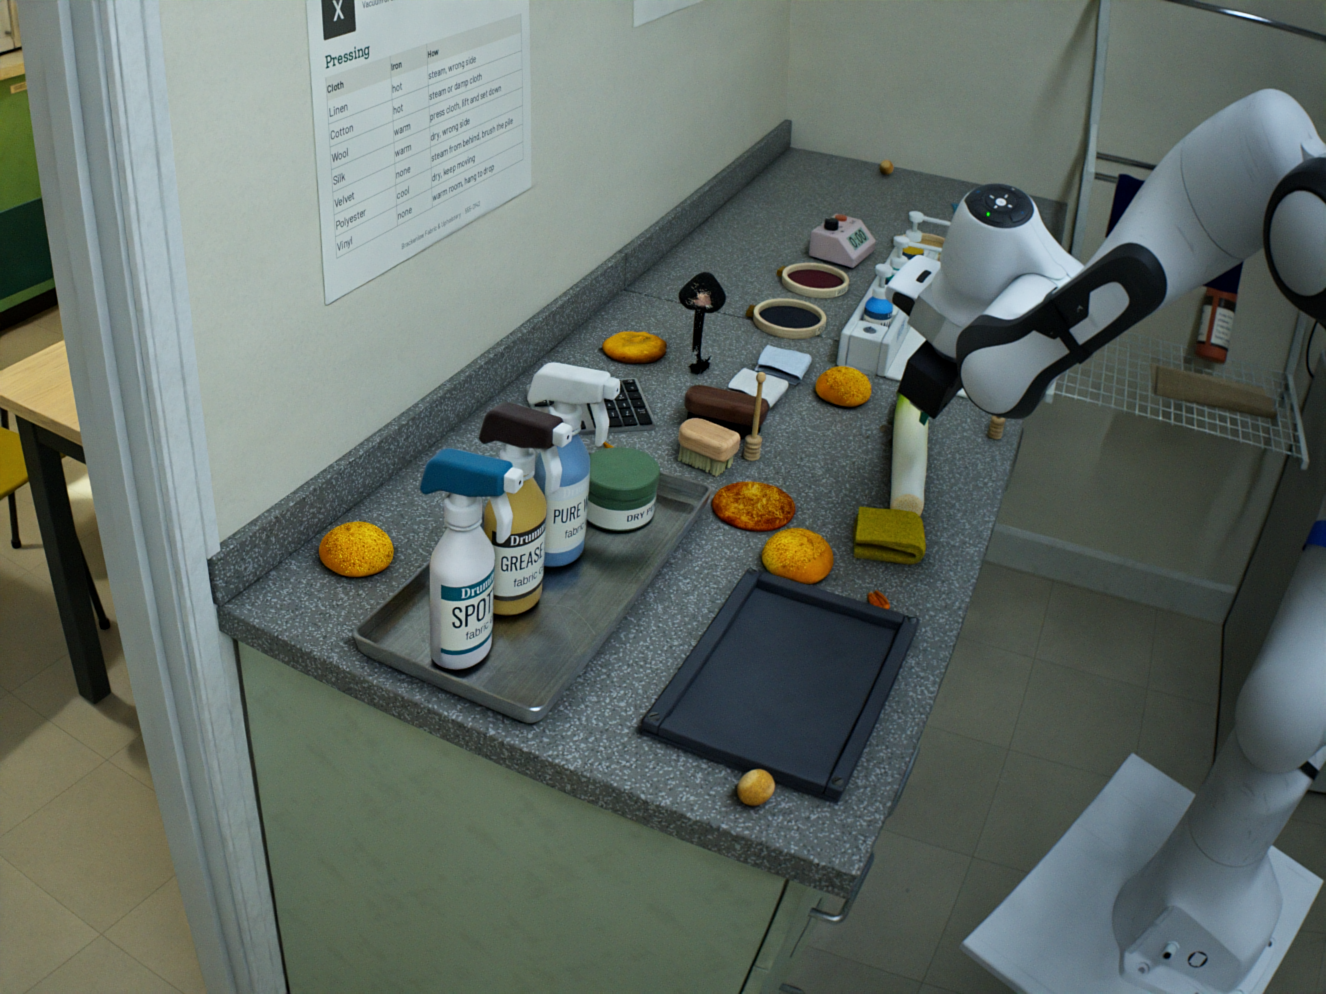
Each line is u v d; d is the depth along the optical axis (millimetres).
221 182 1012
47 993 1539
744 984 891
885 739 835
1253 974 543
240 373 1086
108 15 859
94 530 2787
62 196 944
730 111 2040
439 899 1091
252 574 1132
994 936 730
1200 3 1455
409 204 1246
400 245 1248
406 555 1164
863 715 846
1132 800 816
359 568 1123
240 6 983
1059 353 786
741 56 2041
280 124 1058
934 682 885
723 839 786
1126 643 1944
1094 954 668
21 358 3704
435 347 1355
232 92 999
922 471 1140
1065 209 1927
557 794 918
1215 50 1642
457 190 1317
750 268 1770
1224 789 590
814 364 1461
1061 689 1879
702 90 1900
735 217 1981
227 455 1096
